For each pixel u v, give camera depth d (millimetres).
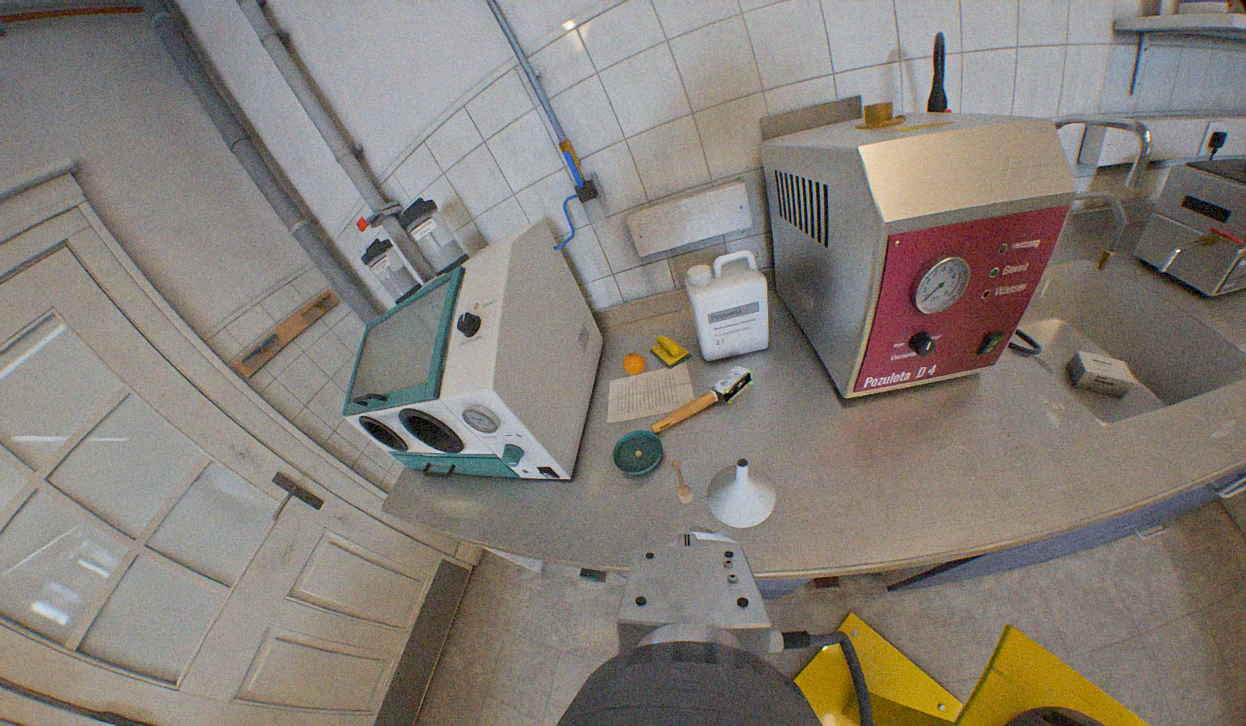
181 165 440
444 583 1175
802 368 422
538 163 563
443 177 623
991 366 202
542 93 428
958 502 169
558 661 859
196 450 506
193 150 463
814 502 278
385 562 973
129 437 349
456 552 1267
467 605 1192
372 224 670
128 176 307
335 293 984
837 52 252
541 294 505
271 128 545
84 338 257
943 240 155
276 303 769
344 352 1000
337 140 523
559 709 711
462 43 394
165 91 325
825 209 266
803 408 373
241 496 595
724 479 337
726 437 412
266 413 702
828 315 340
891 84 244
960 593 377
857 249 227
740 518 307
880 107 190
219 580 462
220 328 595
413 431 513
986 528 134
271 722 382
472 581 1294
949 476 191
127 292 349
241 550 547
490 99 473
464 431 453
